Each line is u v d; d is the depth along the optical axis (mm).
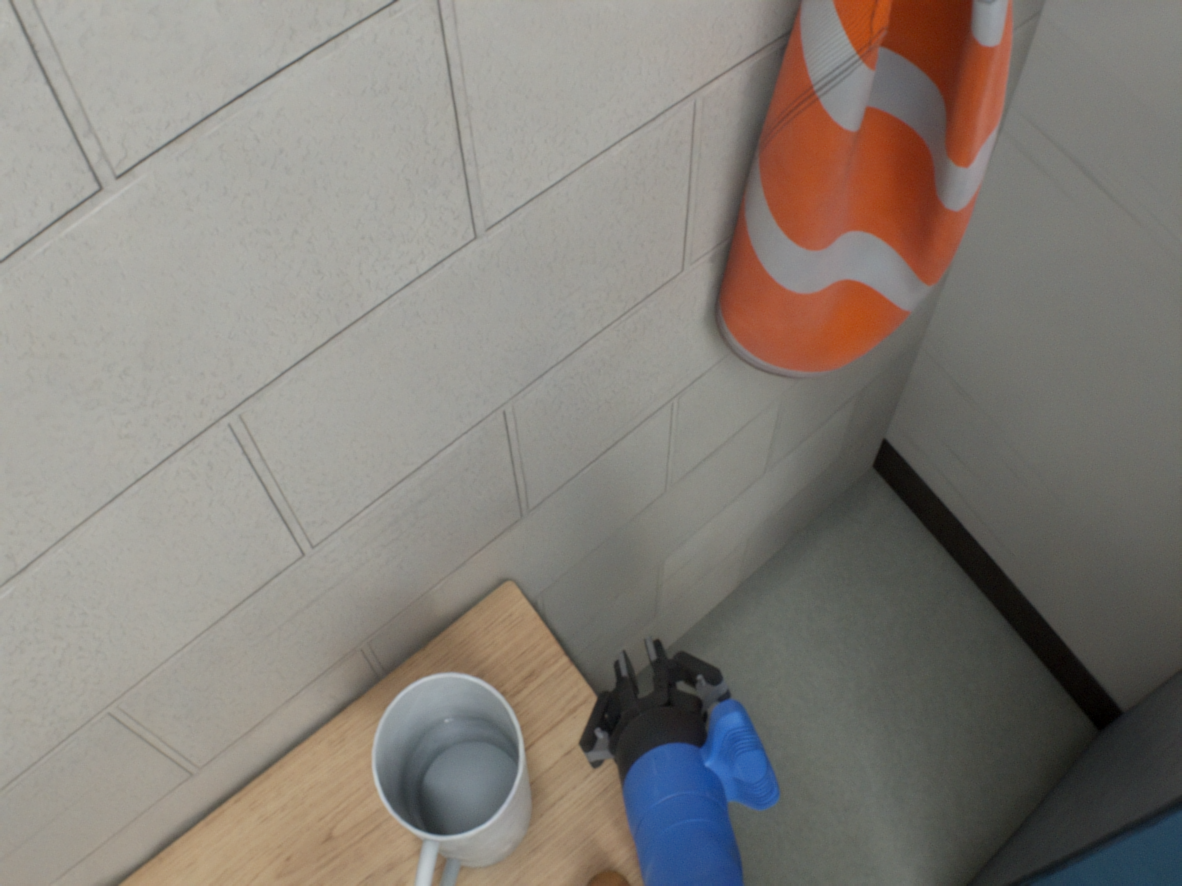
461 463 912
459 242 707
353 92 556
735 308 958
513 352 848
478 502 983
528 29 613
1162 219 1108
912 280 891
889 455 1914
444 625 1121
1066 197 1229
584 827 1003
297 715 1026
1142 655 1534
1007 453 1606
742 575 1863
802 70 718
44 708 723
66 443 575
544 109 673
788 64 740
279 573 829
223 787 1021
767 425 1400
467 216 694
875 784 1722
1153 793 986
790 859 1673
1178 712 1203
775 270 871
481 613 1106
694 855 651
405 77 574
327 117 555
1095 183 1174
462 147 645
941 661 1814
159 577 722
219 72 487
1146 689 1564
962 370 1603
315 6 500
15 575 613
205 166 520
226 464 693
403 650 1093
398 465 844
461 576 1067
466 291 750
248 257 584
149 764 887
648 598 1563
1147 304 1195
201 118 498
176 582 740
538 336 858
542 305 830
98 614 699
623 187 795
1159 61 999
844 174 775
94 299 524
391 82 569
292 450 734
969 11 662
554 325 863
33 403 538
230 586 793
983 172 762
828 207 798
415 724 921
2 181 438
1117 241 1189
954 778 1718
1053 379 1423
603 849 993
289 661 939
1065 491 1521
